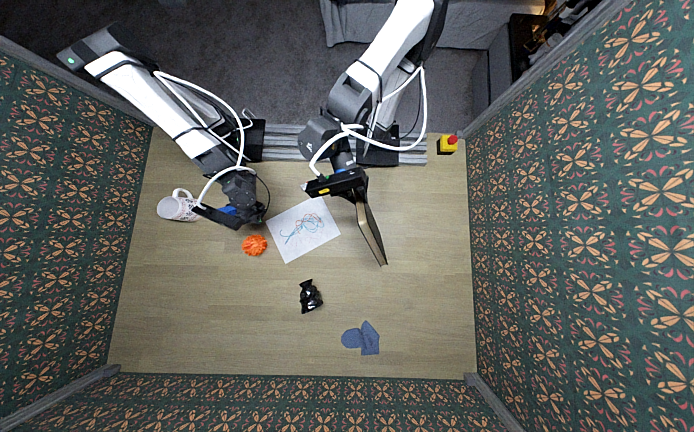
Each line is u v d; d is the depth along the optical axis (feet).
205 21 5.787
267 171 2.410
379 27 5.179
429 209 2.363
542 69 1.406
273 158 2.329
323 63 5.636
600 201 1.088
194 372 2.092
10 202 1.466
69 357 1.813
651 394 0.863
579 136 1.202
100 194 1.996
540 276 1.426
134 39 1.060
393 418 1.652
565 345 1.245
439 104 5.491
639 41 0.940
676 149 0.821
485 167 2.077
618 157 1.017
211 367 2.100
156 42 5.672
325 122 0.940
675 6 0.805
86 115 1.873
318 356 2.123
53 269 1.701
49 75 1.628
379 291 2.223
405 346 2.145
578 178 1.200
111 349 2.116
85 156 1.877
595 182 1.114
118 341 2.128
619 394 0.977
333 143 0.998
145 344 2.126
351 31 5.249
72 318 1.828
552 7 4.398
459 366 2.123
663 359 0.835
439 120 5.423
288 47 5.696
